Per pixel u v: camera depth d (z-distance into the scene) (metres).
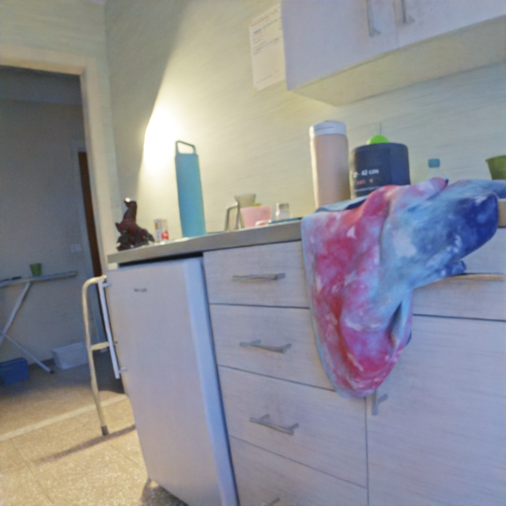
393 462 0.745
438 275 0.530
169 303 1.058
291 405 0.895
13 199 3.201
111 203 2.341
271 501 1.051
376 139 0.930
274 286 0.834
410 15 0.782
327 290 0.652
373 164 0.733
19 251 3.322
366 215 0.613
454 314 0.594
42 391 2.873
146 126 1.998
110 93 2.189
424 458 0.696
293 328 0.829
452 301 0.591
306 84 1.031
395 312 0.615
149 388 1.283
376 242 0.599
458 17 0.720
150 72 1.864
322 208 0.744
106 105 2.192
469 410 0.616
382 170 0.732
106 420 2.238
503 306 0.541
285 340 0.854
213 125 1.648
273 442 0.975
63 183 3.520
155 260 1.463
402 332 0.586
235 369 1.003
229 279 0.927
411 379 0.674
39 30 1.807
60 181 3.495
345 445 0.816
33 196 3.332
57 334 3.705
